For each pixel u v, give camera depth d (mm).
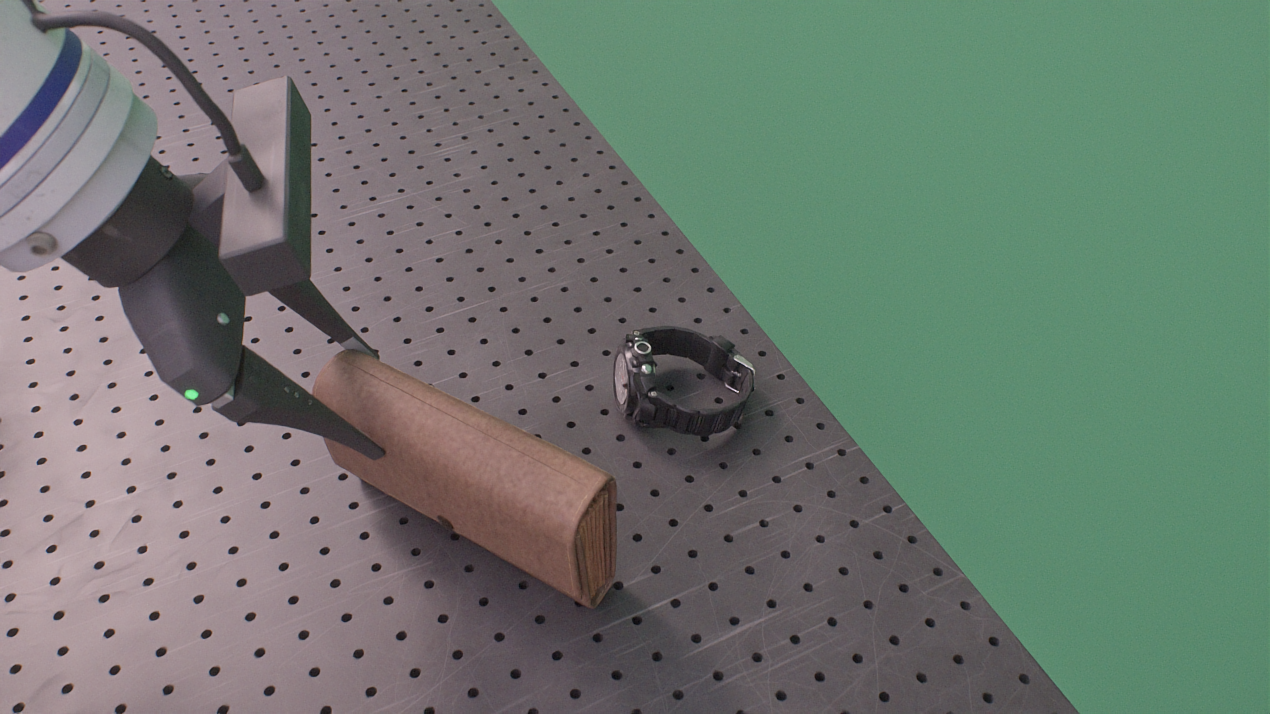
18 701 564
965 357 542
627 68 831
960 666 573
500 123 951
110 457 682
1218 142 364
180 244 478
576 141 930
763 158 672
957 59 473
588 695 563
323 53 1041
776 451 680
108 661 580
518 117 958
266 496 658
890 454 647
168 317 458
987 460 554
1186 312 401
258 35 1068
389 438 573
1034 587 553
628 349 674
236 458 680
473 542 633
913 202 539
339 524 643
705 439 694
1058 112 428
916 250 551
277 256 432
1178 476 433
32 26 399
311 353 747
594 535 556
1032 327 486
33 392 723
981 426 549
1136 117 393
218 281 491
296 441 690
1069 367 472
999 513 560
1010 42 439
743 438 688
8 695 566
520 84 997
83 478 674
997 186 476
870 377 639
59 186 408
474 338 756
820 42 569
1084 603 518
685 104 754
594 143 927
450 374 731
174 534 639
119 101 428
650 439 688
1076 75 413
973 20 455
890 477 657
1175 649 469
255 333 762
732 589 608
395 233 841
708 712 556
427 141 932
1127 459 457
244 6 1112
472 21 1084
